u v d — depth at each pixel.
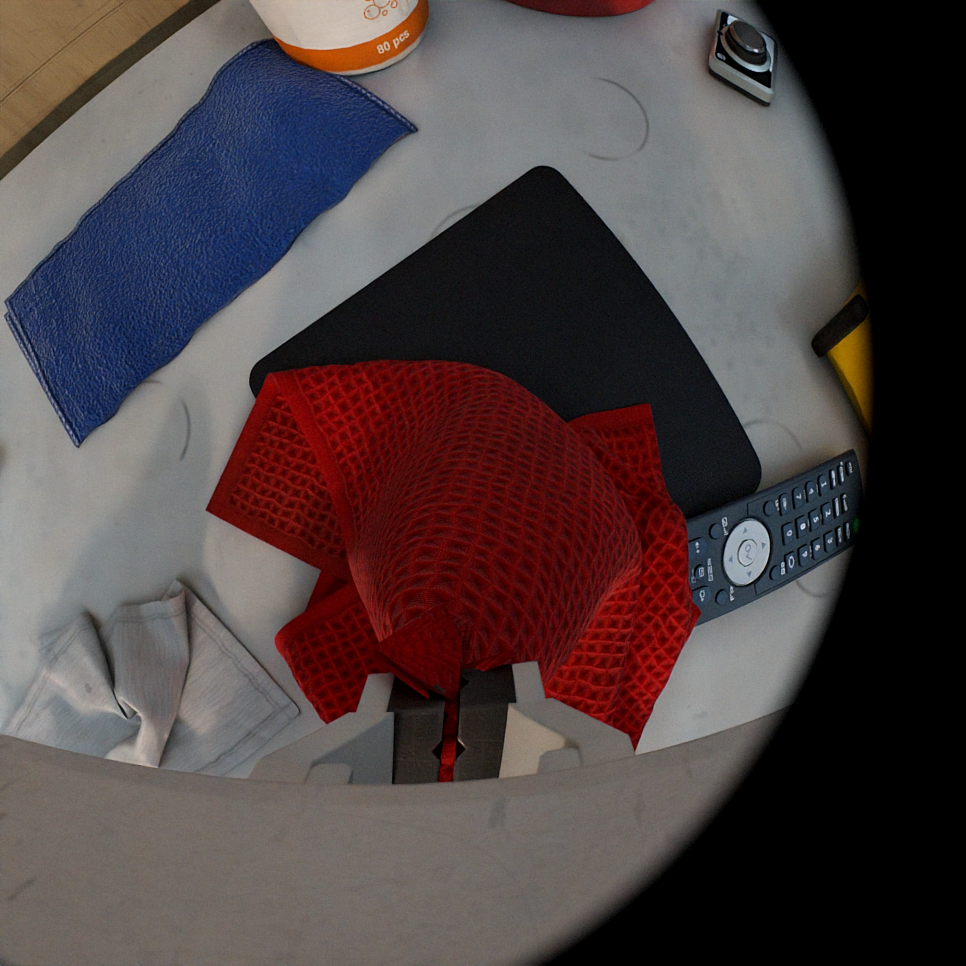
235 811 0.054
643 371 0.245
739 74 0.213
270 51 0.398
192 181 0.406
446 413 0.247
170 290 0.397
